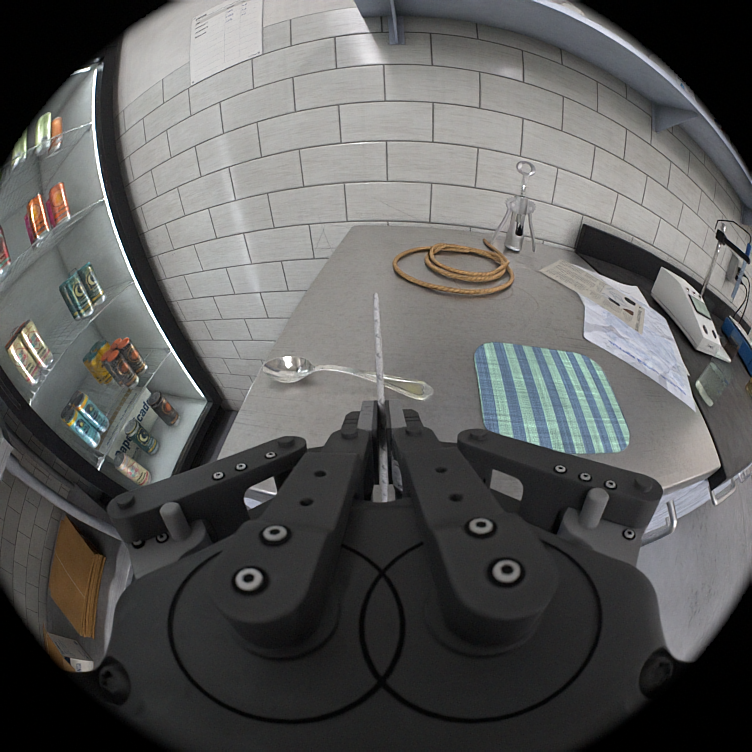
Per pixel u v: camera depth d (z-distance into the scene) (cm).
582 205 42.4
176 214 55.1
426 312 28.6
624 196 35.4
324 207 55.4
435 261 36.9
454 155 42.5
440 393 20.8
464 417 19.2
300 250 64.6
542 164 38.6
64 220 28.8
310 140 42.6
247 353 97.0
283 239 62.4
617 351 23.8
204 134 38.1
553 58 15.3
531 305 30.0
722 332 30.9
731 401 15.1
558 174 39.0
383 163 46.2
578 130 28.5
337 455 5.6
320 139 42.4
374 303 14.1
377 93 33.3
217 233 60.9
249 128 39.0
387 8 12.7
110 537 55.1
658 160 21.7
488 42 17.9
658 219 34.3
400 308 29.3
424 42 21.4
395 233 49.3
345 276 35.5
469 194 48.7
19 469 17.7
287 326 27.8
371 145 43.2
